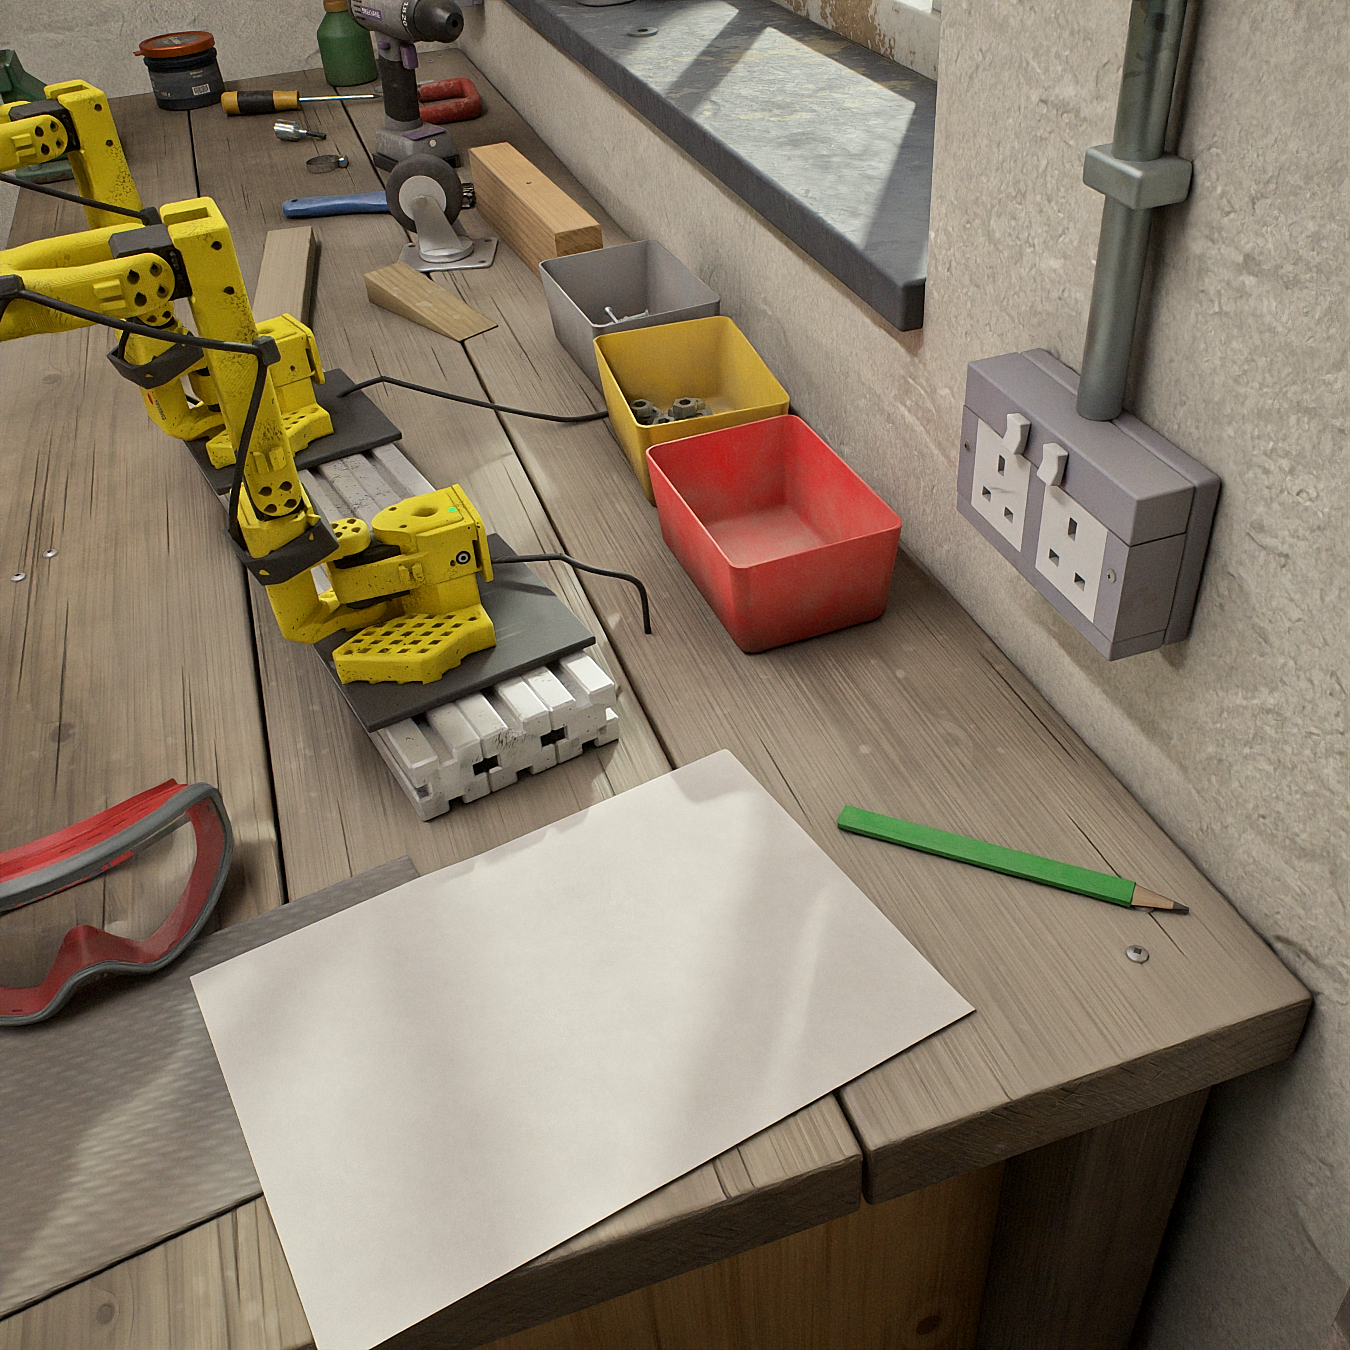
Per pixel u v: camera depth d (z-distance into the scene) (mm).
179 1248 514
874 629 802
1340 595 502
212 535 943
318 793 718
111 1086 573
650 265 1170
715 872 651
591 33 1312
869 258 798
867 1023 575
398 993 602
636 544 896
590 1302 525
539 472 984
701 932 622
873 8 1166
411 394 1104
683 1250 525
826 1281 760
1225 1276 712
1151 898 613
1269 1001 571
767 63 1174
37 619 871
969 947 605
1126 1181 675
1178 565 570
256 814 708
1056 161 611
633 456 943
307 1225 517
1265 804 578
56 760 755
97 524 966
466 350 1178
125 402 1128
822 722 737
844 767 706
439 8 1394
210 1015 599
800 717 741
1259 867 593
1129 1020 568
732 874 650
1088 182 546
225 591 883
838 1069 557
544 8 1432
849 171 925
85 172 802
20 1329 492
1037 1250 733
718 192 1075
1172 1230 758
